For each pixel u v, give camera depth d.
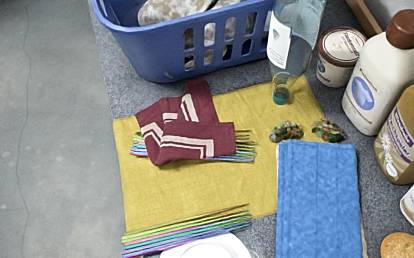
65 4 2.376
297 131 0.891
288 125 0.882
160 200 0.851
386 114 0.827
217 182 0.864
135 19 1.077
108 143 1.953
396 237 0.769
